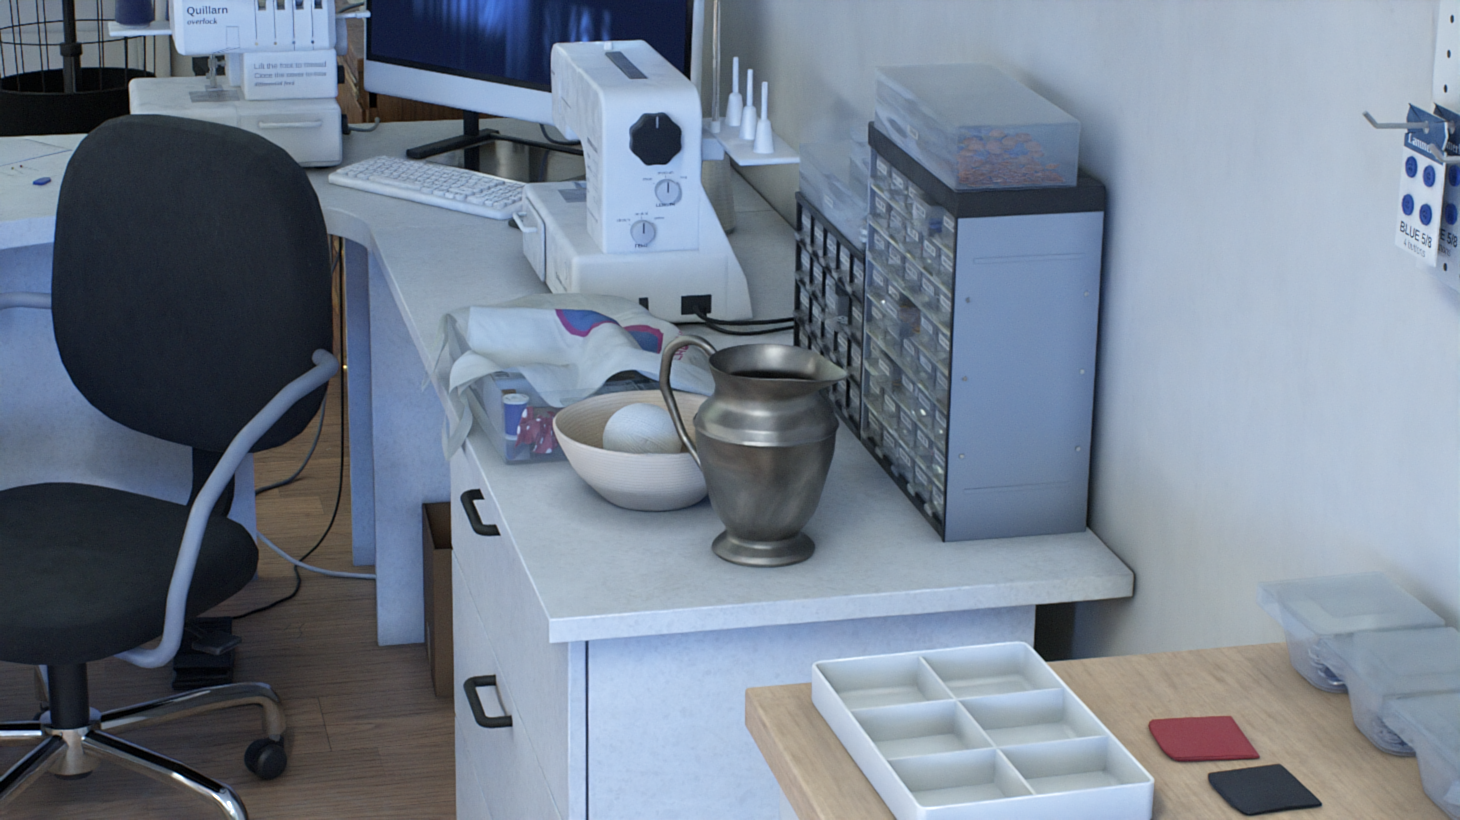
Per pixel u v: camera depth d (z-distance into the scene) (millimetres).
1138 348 2794
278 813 3942
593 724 2787
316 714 4248
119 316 3902
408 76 4445
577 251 3542
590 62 3653
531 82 4302
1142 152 2752
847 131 3760
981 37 3202
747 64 4270
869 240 3107
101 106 6170
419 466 4412
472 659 3429
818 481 2815
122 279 3886
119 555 3680
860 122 3698
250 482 4685
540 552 2859
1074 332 2862
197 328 3835
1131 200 2788
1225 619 2623
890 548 2883
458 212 4101
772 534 2826
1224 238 2572
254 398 3819
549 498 3004
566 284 3571
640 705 2792
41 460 4591
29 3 7760
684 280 3561
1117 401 2858
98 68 6386
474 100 4376
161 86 4394
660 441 2984
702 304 3576
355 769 4075
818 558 2855
